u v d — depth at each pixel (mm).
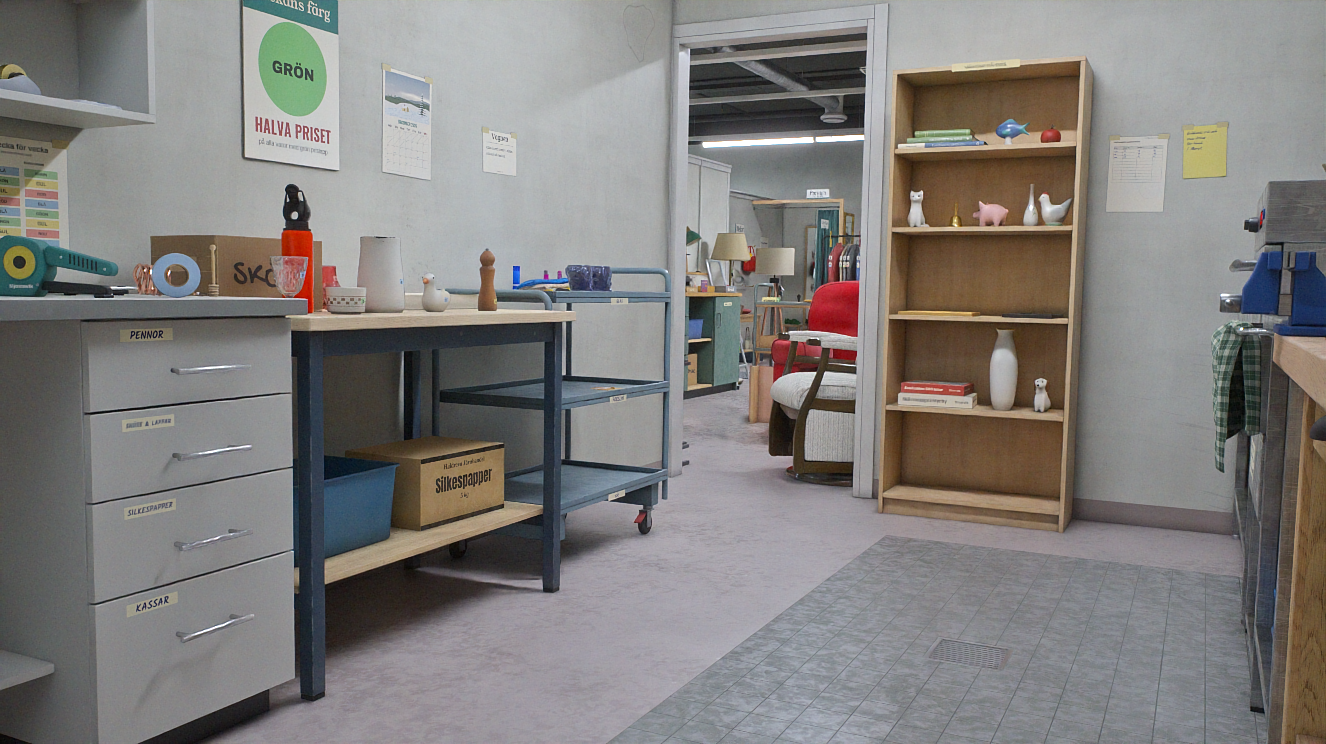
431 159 3657
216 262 2506
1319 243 2418
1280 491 2406
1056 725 2363
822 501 4827
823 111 14665
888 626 3042
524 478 4039
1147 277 4352
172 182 2751
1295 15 4067
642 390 3950
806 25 4906
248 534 2166
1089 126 4363
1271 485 2413
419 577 3467
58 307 1791
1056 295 4503
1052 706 2472
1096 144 4405
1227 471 4268
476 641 2855
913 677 2643
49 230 2463
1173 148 4280
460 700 2448
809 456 5188
